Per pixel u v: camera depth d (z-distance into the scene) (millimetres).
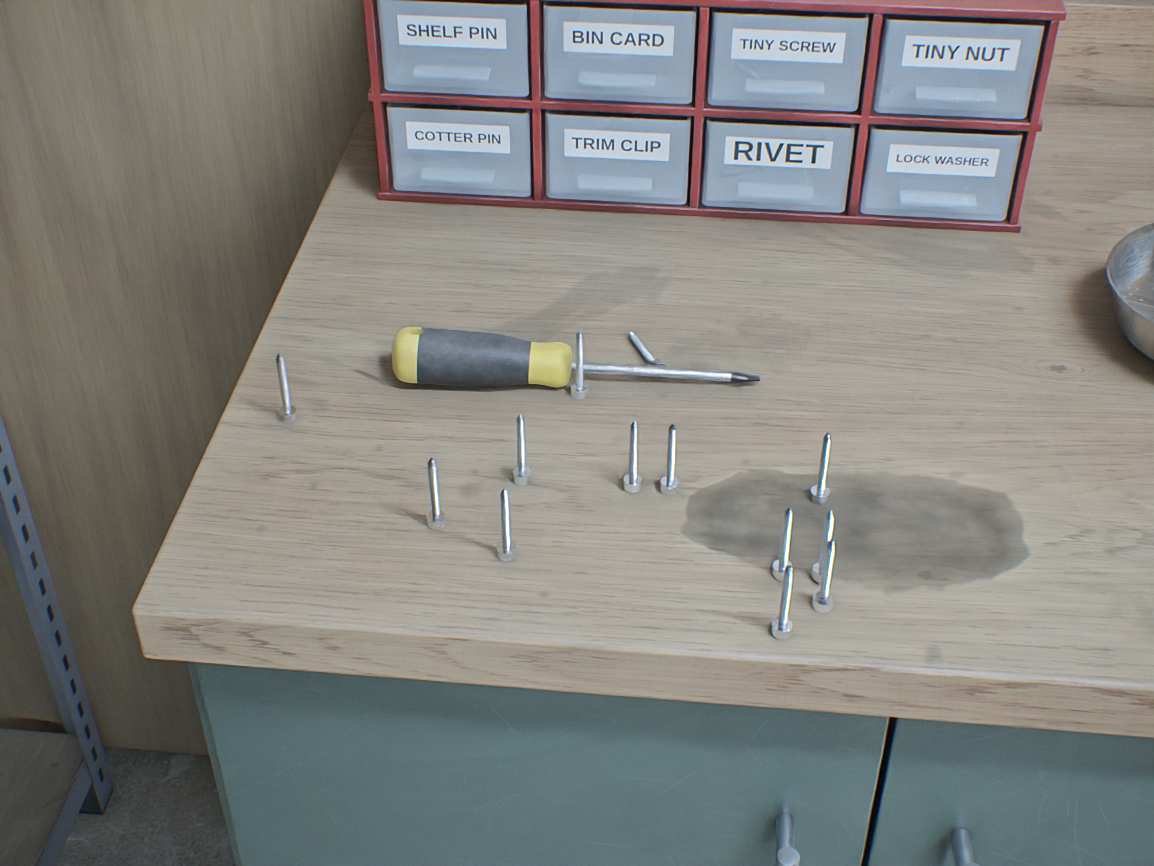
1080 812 785
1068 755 759
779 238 1017
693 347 919
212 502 811
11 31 1248
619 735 786
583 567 771
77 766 1704
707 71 1031
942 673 716
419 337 873
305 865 890
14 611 1700
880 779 804
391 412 871
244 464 835
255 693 797
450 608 748
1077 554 777
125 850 1735
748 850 835
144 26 1233
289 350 919
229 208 1334
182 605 751
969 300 958
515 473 819
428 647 742
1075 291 965
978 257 997
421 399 880
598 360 910
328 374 900
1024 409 871
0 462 1454
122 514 1585
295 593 757
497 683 753
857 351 915
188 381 1463
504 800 831
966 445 845
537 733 792
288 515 802
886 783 788
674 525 795
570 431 857
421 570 770
